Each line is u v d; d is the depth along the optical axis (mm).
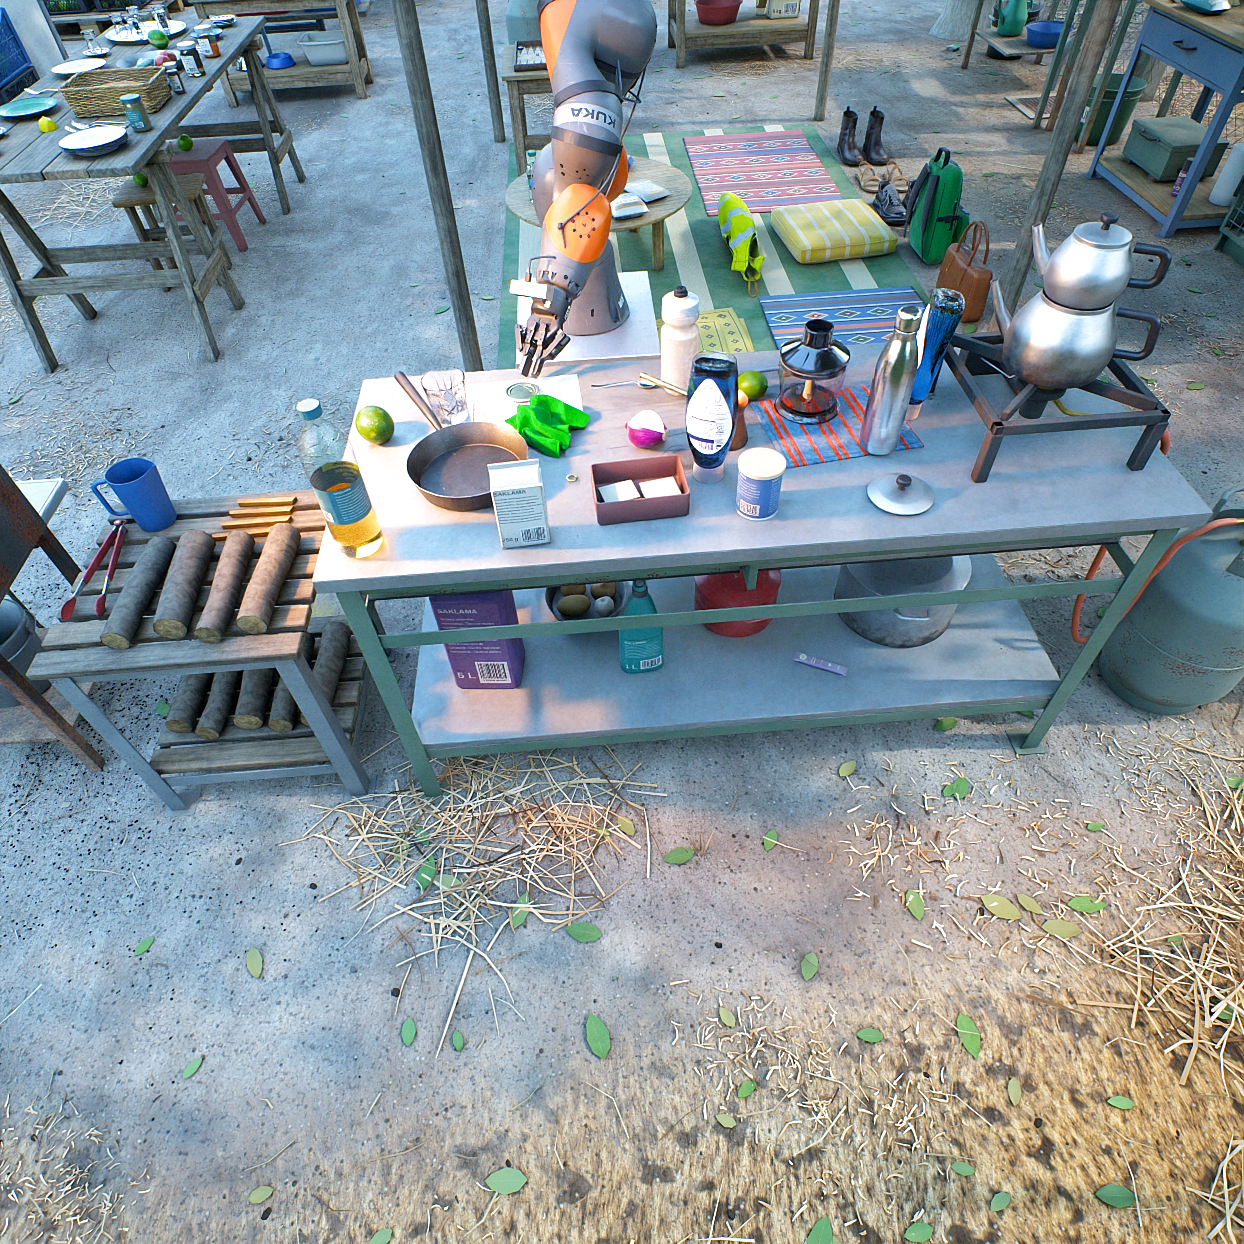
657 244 3517
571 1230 1344
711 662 1852
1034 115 4730
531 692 1814
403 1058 1526
